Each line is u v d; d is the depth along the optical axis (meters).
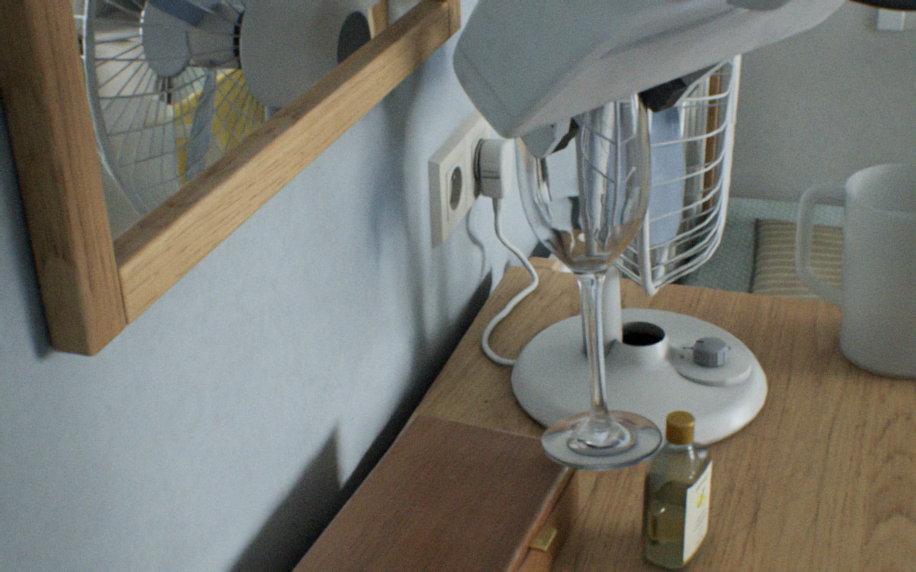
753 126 2.527
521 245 1.464
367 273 1.026
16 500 0.625
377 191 1.025
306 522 0.969
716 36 0.509
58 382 0.646
